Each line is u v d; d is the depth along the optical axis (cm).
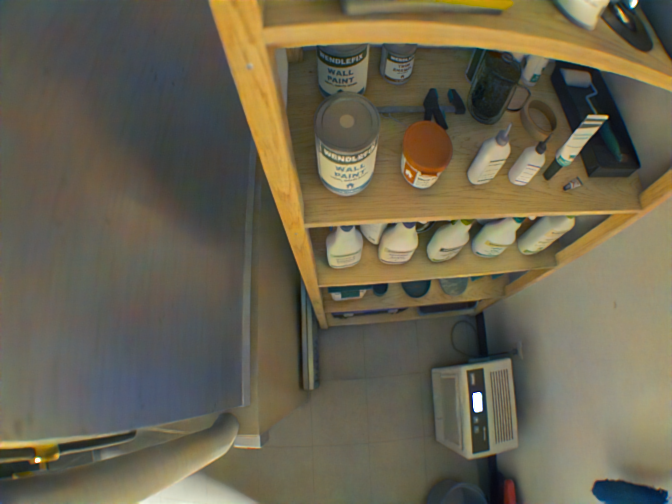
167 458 34.0
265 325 76.2
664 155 52.5
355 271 96.6
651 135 55.9
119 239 25.4
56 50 16.2
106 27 21.6
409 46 61.3
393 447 157.2
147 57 29.1
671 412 48.4
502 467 136.7
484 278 135.9
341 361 171.3
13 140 13.4
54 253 17.4
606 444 70.7
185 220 39.7
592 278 83.3
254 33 24.1
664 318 54.3
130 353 25.9
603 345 77.3
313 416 162.9
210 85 48.6
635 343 64.1
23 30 12.8
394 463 154.6
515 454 125.7
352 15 24.2
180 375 35.4
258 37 24.5
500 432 113.8
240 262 64.8
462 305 168.3
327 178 56.7
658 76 24.5
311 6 24.7
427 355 171.0
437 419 145.5
